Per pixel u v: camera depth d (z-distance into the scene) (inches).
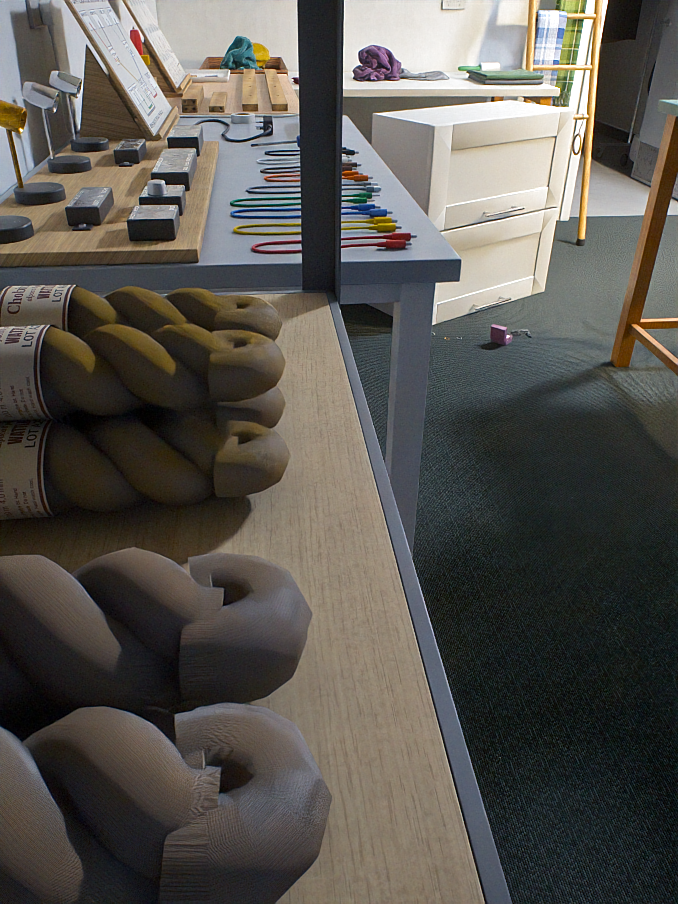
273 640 9.07
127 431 15.51
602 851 45.15
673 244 155.36
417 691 12.12
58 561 14.80
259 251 37.43
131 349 15.32
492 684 55.99
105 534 15.54
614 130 268.23
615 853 45.05
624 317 100.62
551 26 140.54
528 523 73.05
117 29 67.71
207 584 9.62
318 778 7.57
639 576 66.54
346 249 38.12
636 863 44.54
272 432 16.40
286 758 7.55
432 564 67.68
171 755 7.39
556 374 101.73
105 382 15.28
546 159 115.22
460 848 9.90
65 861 6.59
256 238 39.67
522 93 125.56
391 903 9.30
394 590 14.17
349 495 16.83
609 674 56.91
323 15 23.52
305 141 25.52
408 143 103.94
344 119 77.01
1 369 14.89
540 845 45.43
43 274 35.13
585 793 48.42
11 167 52.74
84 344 15.68
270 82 100.23
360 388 21.38
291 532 15.66
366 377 100.41
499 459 83.04
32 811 6.78
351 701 11.94
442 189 104.66
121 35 68.17
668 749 51.30
